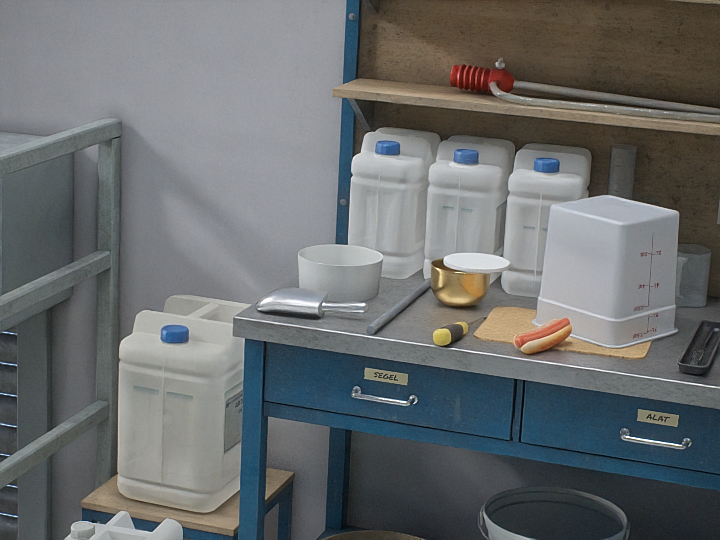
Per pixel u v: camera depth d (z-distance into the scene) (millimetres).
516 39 3469
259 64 3702
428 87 3512
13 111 3928
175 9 3736
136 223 3890
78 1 3809
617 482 3654
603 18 3401
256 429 3234
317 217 3740
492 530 3287
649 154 3434
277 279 3806
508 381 3048
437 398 3101
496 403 3066
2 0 3871
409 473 3810
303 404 3193
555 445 3047
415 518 3831
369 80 3568
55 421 4086
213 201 3814
